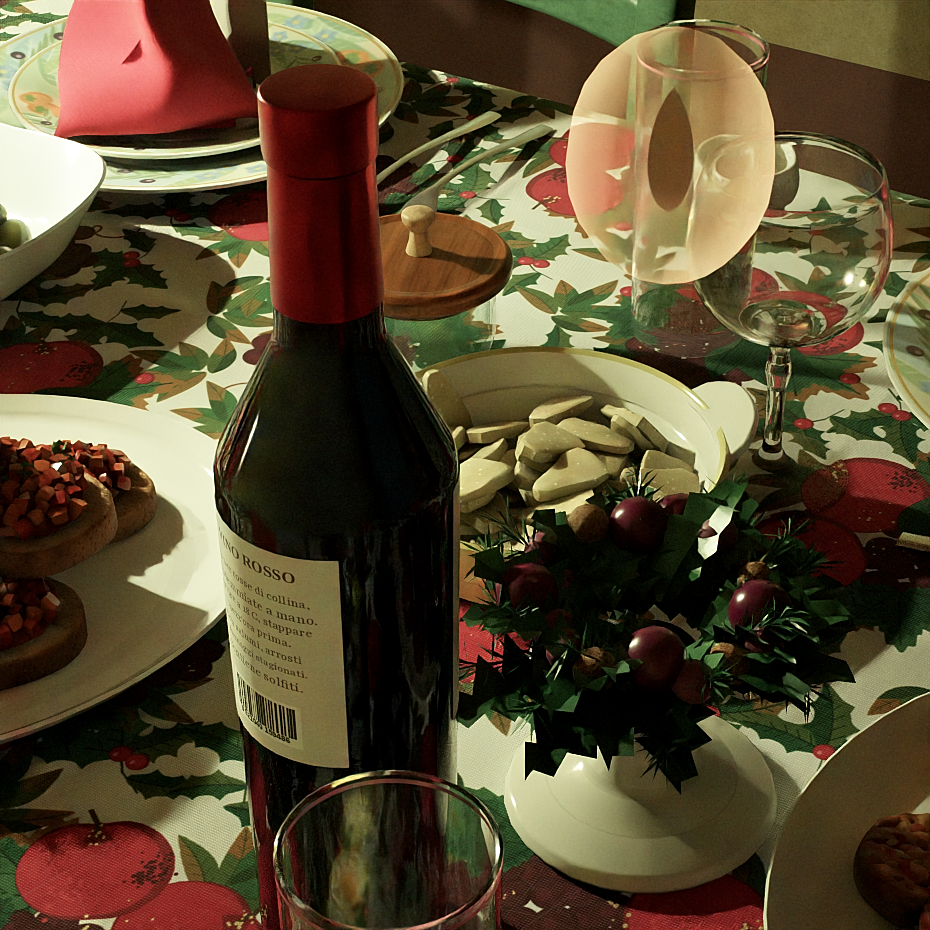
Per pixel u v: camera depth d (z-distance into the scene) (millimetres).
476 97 1335
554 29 2965
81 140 1242
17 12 1455
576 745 736
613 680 724
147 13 1210
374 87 594
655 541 795
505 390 1021
